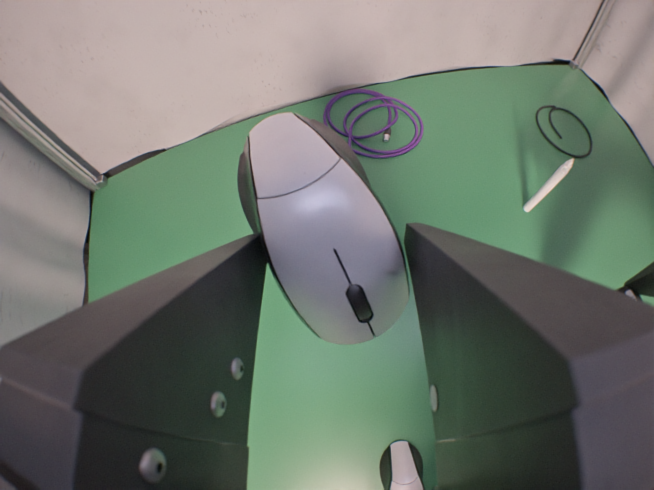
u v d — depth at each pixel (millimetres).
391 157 440
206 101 450
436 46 451
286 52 403
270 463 310
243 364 82
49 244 363
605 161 402
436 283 73
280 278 96
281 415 332
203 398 56
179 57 356
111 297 52
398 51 440
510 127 443
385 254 95
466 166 423
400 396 326
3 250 259
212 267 70
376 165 438
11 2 147
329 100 496
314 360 352
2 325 234
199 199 451
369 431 315
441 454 64
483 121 451
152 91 380
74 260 416
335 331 108
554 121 441
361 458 304
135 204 466
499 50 463
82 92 334
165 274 67
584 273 344
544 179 402
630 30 302
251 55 400
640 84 343
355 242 89
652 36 249
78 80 312
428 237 82
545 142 427
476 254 62
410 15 376
